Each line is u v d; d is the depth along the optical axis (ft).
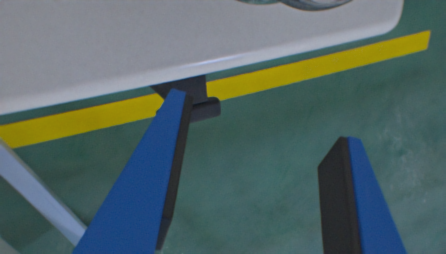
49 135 2.990
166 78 1.097
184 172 3.635
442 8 4.092
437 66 4.428
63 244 3.437
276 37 1.171
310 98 3.881
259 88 3.581
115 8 0.958
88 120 3.061
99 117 3.086
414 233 5.721
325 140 4.209
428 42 4.216
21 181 2.592
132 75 1.045
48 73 0.958
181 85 1.199
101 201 3.409
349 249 0.277
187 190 3.737
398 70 4.211
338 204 0.307
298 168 4.221
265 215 4.318
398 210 5.317
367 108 4.263
